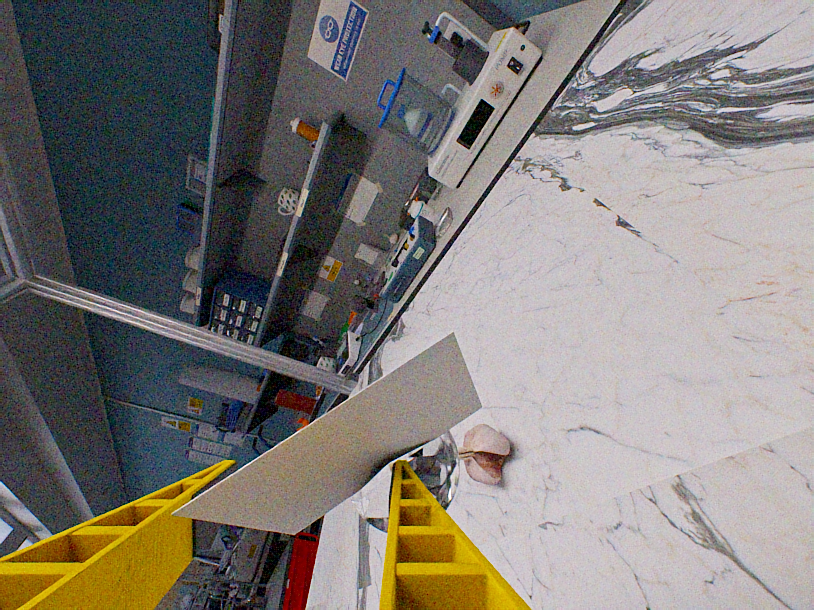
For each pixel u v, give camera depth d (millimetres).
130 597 69
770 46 237
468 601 58
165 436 3125
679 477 184
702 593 158
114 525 78
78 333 2063
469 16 986
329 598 551
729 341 188
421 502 82
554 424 276
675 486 184
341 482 110
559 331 314
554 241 379
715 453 174
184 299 1584
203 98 1189
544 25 762
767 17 248
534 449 285
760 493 154
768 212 196
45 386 1976
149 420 2914
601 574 200
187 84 1161
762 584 142
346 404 85
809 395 152
